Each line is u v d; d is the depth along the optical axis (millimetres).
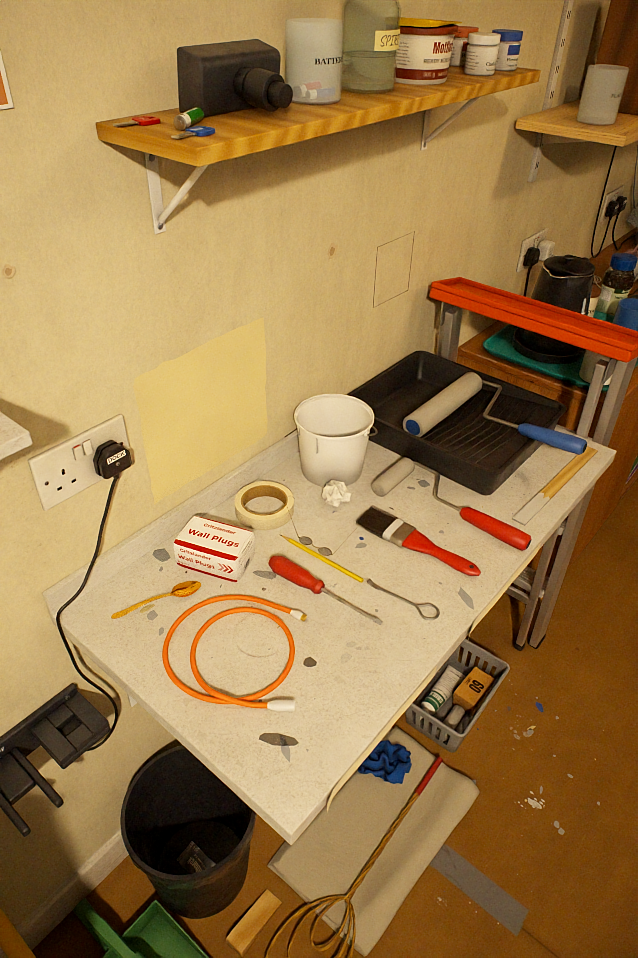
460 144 1336
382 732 866
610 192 2116
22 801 1143
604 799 1599
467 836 1527
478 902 1422
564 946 1362
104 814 1362
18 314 768
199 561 1049
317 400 1254
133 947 1345
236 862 1255
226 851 1488
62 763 1024
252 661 938
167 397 1003
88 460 925
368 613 1008
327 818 1531
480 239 1575
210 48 754
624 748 1701
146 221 847
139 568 1072
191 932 1370
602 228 2218
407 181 1249
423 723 1743
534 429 1240
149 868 1204
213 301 995
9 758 1033
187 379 1019
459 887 1444
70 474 911
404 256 1350
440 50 950
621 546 2276
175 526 1125
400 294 1400
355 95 895
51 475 887
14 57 653
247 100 769
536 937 1374
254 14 842
